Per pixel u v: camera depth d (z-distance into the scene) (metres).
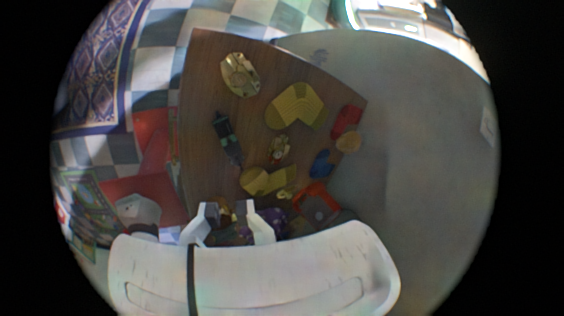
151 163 0.489
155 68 0.554
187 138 0.174
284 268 0.057
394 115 0.311
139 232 0.245
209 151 0.204
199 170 0.212
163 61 0.561
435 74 0.156
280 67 0.185
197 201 0.244
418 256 0.185
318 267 0.056
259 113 0.214
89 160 0.410
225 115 0.181
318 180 0.457
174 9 0.361
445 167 0.172
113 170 0.634
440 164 0.188
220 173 0.238
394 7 0.629
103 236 0.620
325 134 0.333
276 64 0.180
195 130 0.175
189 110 0.156
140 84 0.543
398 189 0.306
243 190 0.294
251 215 0.098
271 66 0.178
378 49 0.298
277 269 0.056
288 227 0.593
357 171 0.434
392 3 0.571
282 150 0.274
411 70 0.226
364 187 0.410
